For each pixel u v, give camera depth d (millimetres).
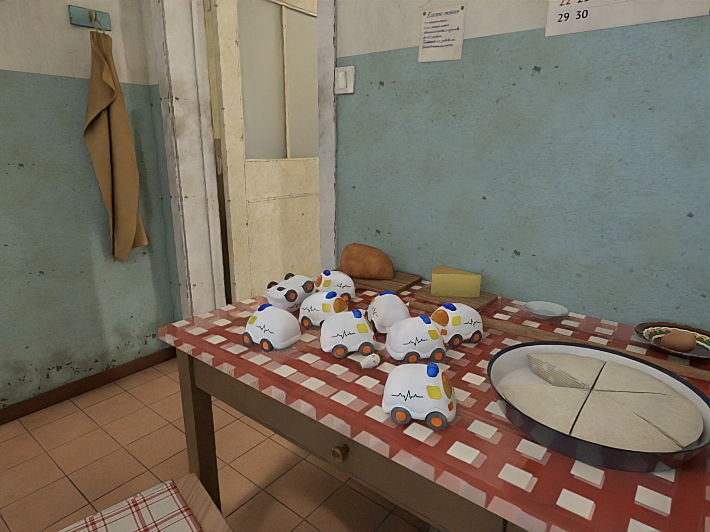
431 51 1200
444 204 1271
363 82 1357
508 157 1132
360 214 1469
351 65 1371
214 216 2287
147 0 1973
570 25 987
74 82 1869
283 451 1719
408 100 1274
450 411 638
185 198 2142
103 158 1917
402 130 1307
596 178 1018
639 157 959
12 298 1829
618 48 942
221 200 2537
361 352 849
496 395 678
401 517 1419
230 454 1700
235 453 1706
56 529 1366
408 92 1269
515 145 1115
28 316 1885
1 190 1739
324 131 1475
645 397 654
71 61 1847
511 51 1076
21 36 1705
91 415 1936
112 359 2200
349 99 1402
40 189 1840
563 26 996
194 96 2088
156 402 2037
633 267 1008
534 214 1120
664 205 948
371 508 1453
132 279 2210
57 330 1982
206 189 2211
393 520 1408
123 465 1638
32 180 1812
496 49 1096
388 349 848
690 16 860
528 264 1156
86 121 1866
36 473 1596
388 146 1348
